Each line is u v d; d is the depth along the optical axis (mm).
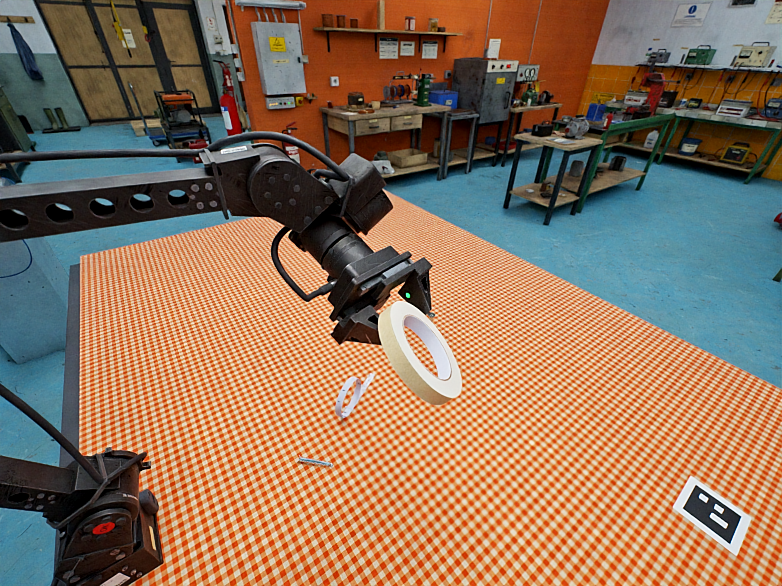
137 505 442
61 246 2938
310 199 346
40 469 391
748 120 4378
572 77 6012
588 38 5767
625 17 5531
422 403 751
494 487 611
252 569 510
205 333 920
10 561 1169
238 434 685
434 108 3902
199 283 1109
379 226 1476
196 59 7687
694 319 2277
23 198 253
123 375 801
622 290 2537
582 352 885
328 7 3424
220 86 7852
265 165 309
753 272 2773
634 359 868
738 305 2410
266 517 566
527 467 641
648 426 714
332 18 3325
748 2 4494
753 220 3625
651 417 732
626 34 5591
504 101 4506
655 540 549
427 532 553
